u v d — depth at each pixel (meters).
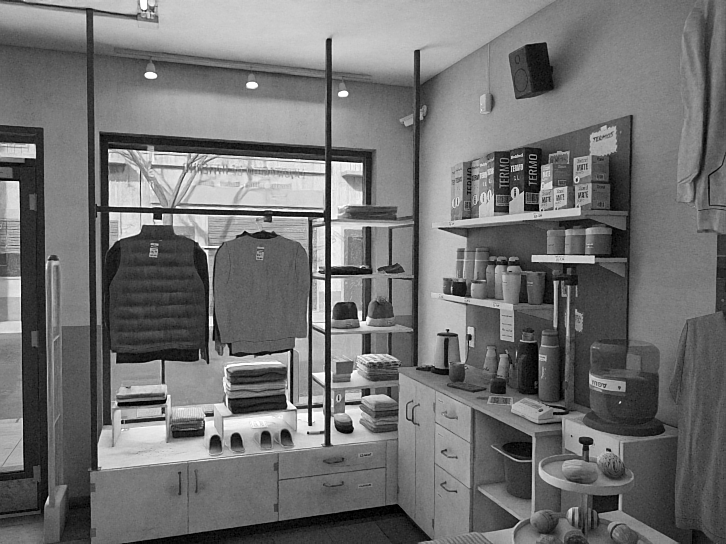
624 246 2.400
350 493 3.453
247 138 3.931
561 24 2.778
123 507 3.051
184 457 3.212
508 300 2.833
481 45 3.433
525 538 1.676
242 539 3.280
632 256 2.377
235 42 3.403
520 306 2.757
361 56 3.635
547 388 2.704
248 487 3.258
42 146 3.546
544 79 2.763
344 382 3.562
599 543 1.649
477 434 2.705
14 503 3.559
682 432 1.856
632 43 2.369
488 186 3.047
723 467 1.708
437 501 3.025
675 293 2.182
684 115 1.781
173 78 3.767
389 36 3.298
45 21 3.106
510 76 3.176
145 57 3.673
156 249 3.261
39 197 3.550
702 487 1.787
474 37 3.307
